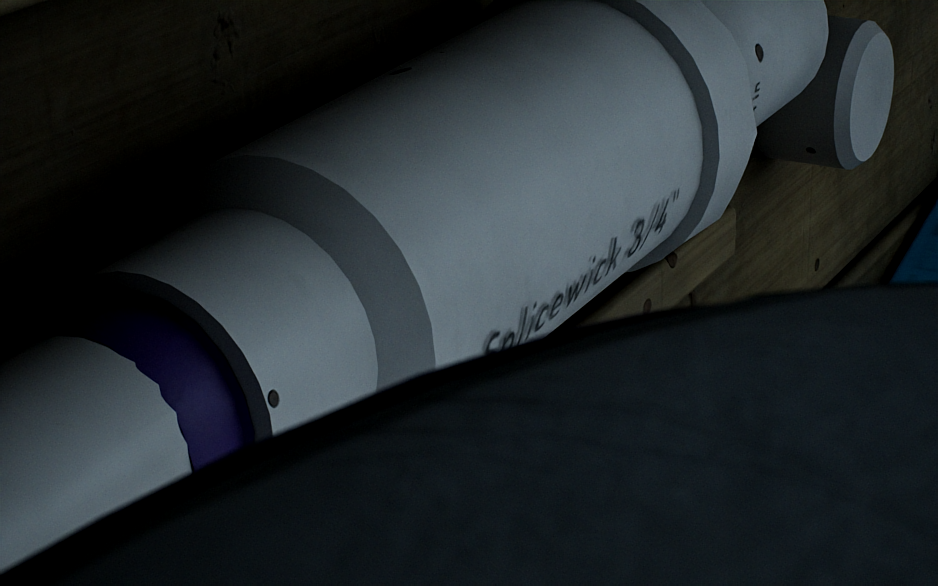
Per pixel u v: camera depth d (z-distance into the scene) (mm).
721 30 305
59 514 197
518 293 255
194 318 219
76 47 240
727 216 405
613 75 284
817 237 493
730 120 303
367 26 296
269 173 239
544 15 292
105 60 245
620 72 286
